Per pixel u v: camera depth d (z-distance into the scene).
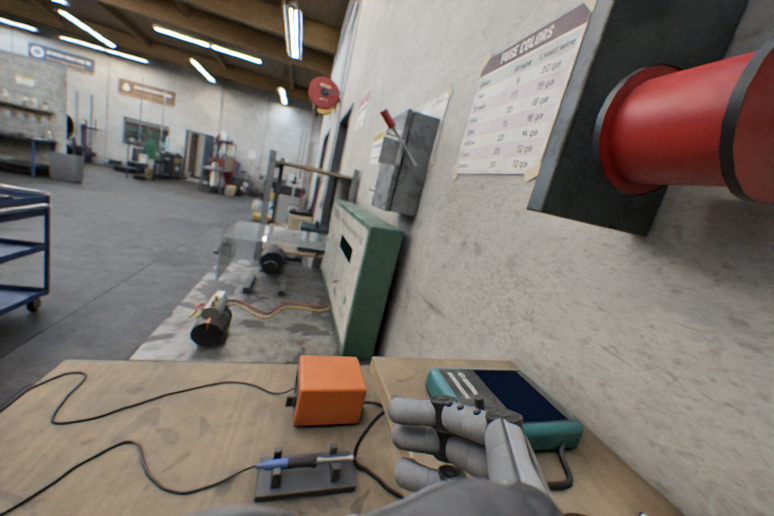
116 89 11.403
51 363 1.722
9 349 1.757
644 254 0.317
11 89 6.661
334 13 6.480
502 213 0.543
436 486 0.071
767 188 0.177
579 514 0.228
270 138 13.261
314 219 5.014
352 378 0.636
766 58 0.149
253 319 1.085
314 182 7.021
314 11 6.573
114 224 4.561
